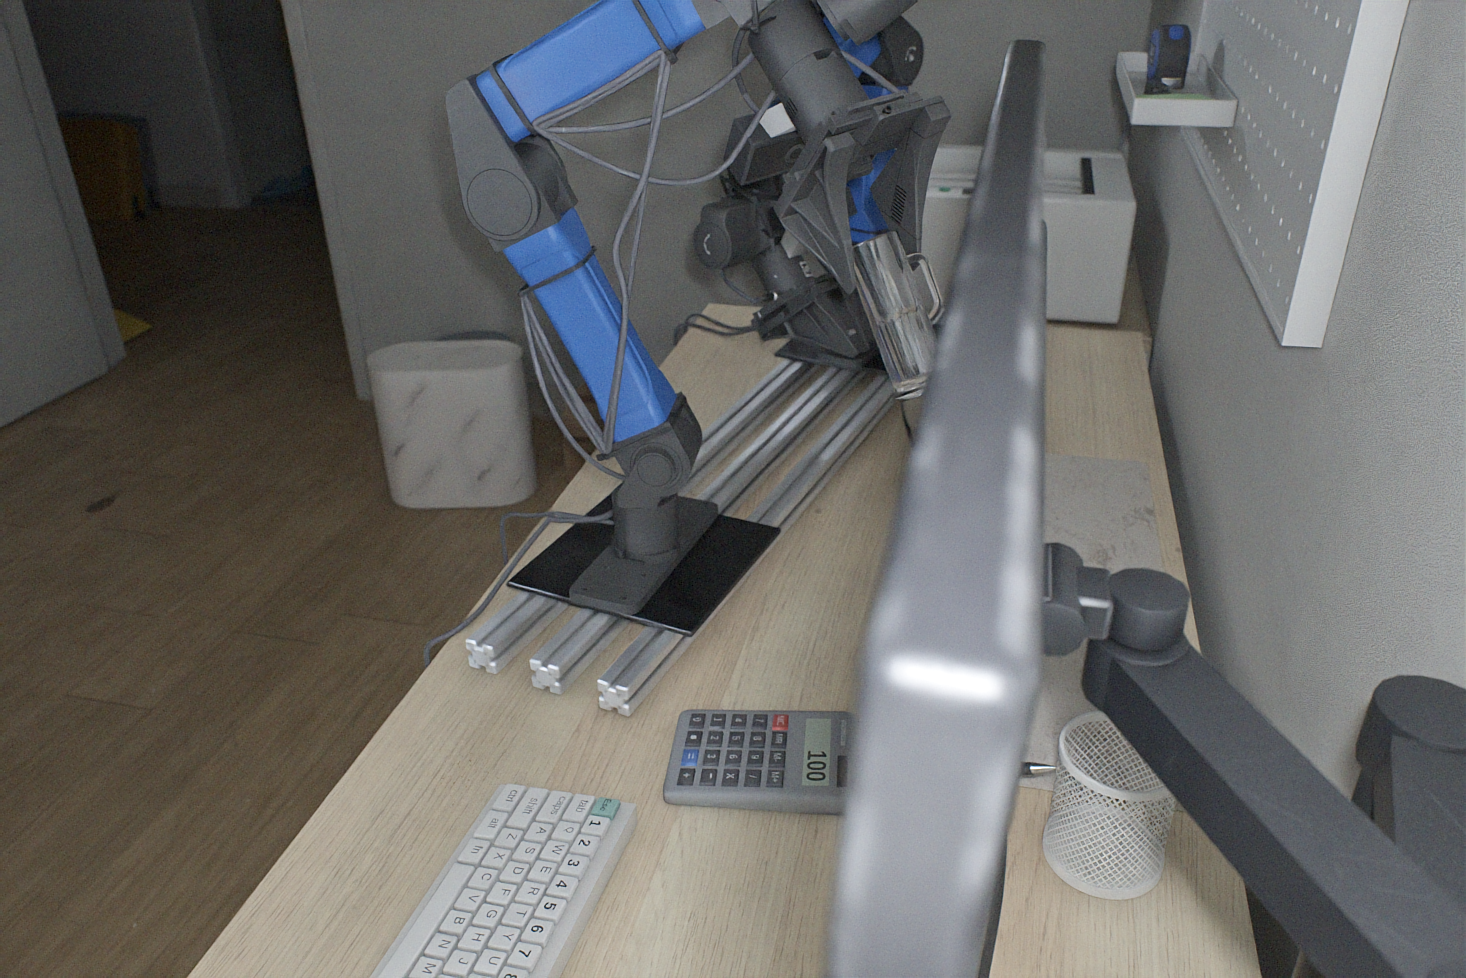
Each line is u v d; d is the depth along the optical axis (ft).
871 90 4.588
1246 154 3.493
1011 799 0.838
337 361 11.745
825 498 4.152
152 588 8.052
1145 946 2.419
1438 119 2.145
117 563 8.354
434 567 8.234
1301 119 2.847
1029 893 2.548
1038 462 1.042
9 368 10.419
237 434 10.250
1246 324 3.642
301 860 2.669
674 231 9.362
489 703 3.161
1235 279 3.895
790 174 2.817
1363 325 2.460
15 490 9.380
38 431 10.376
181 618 7.721
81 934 5.423
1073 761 2.911
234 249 15.329
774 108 2.918
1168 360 5.236
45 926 5.468
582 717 3.102
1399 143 2.352
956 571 0.481
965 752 0.434
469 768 2.933
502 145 2.894
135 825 6.041
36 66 10.495
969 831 0.453
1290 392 3.010
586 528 3.757
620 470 4.372
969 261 0.855
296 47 9.355
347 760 6.457
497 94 2.873
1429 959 0.988
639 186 2.872
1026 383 0.662
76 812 6.132
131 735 6.676
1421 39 2.285
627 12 2.758
